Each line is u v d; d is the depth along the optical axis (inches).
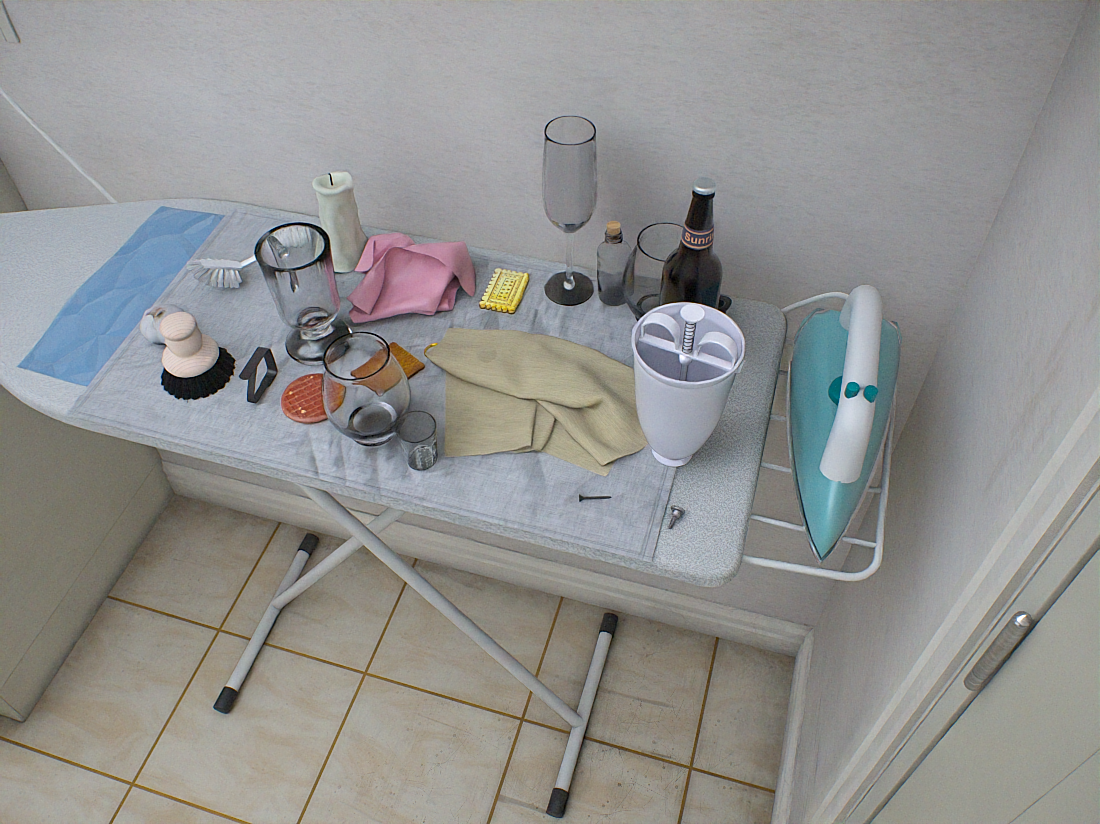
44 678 67.30
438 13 38.66
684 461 36.83
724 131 38.90
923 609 35.66
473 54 39.64
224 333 42.06
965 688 28.15
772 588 63.73
